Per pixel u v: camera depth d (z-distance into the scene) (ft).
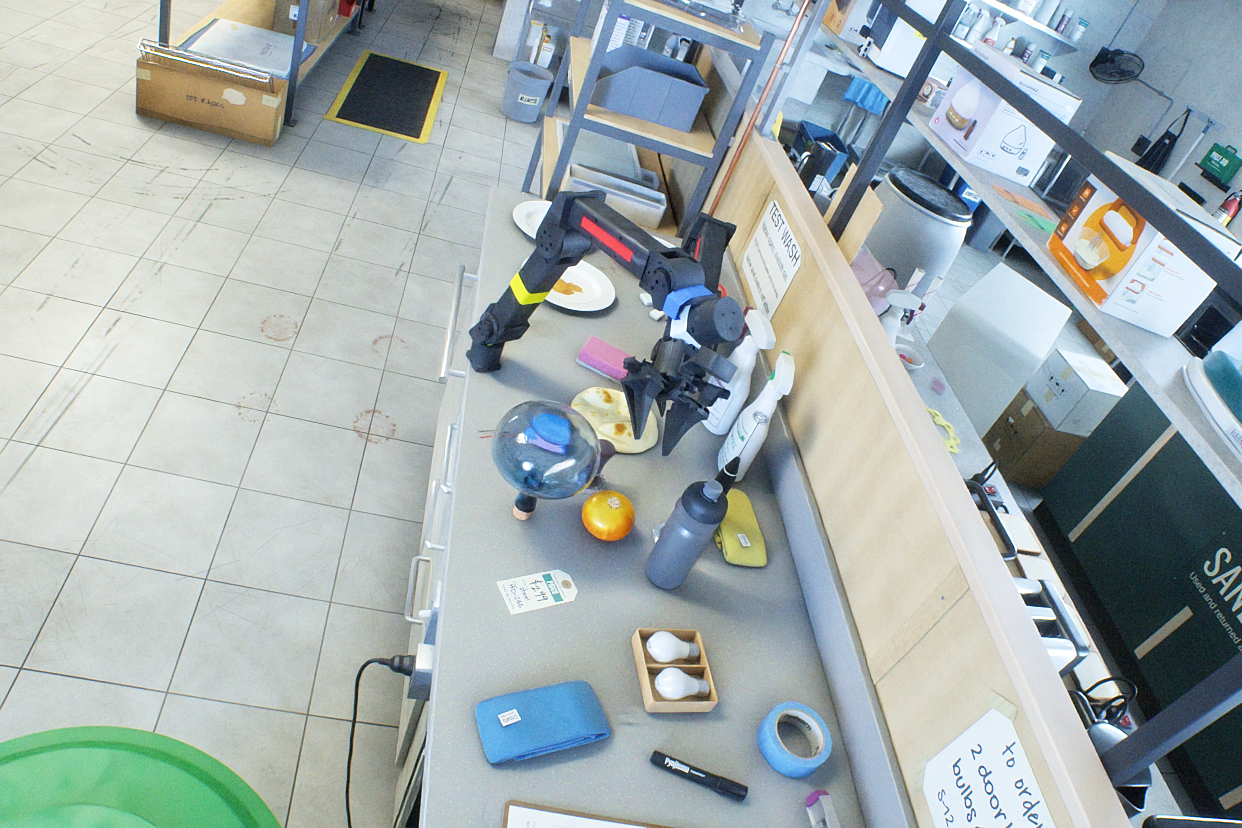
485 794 3.104
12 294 7.984
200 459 7.383
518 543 4.168
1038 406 12.077
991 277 10.558
